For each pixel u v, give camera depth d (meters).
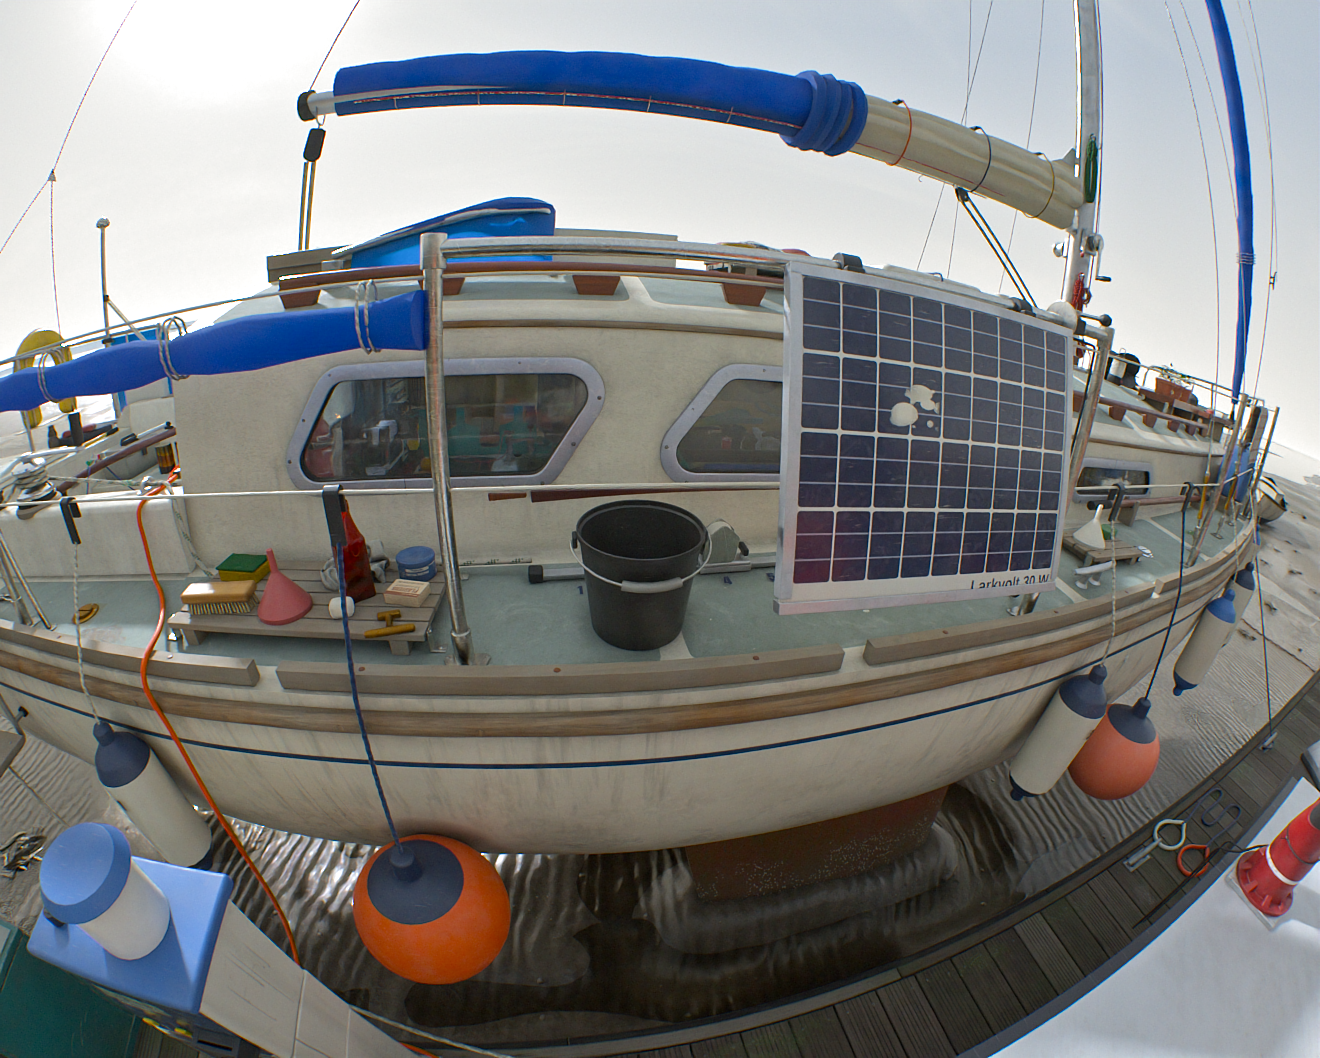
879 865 2.488
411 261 1.114
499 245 0.563
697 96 1.496
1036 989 1.104
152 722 0.700
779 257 0.633
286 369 0.915
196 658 0.678
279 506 0.989
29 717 0.711
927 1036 1.036
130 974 0.265
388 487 1.037
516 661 0.851
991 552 0.755
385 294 1.037
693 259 0.622
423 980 0.740
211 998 0.322
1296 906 0.522
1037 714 1.192
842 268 0.647
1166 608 1.165
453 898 0.804
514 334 1.015
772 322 1.134
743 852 2.286
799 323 0.626
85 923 0.241
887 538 0.709
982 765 1.360
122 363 0.486
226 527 0.966
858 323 0.644
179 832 0.731
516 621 0.942
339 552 0.690
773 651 0.865
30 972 0.359
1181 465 1.802
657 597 0.837
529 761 0.846
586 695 0.801
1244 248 2.338
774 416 1.200
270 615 0.773
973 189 1.863
